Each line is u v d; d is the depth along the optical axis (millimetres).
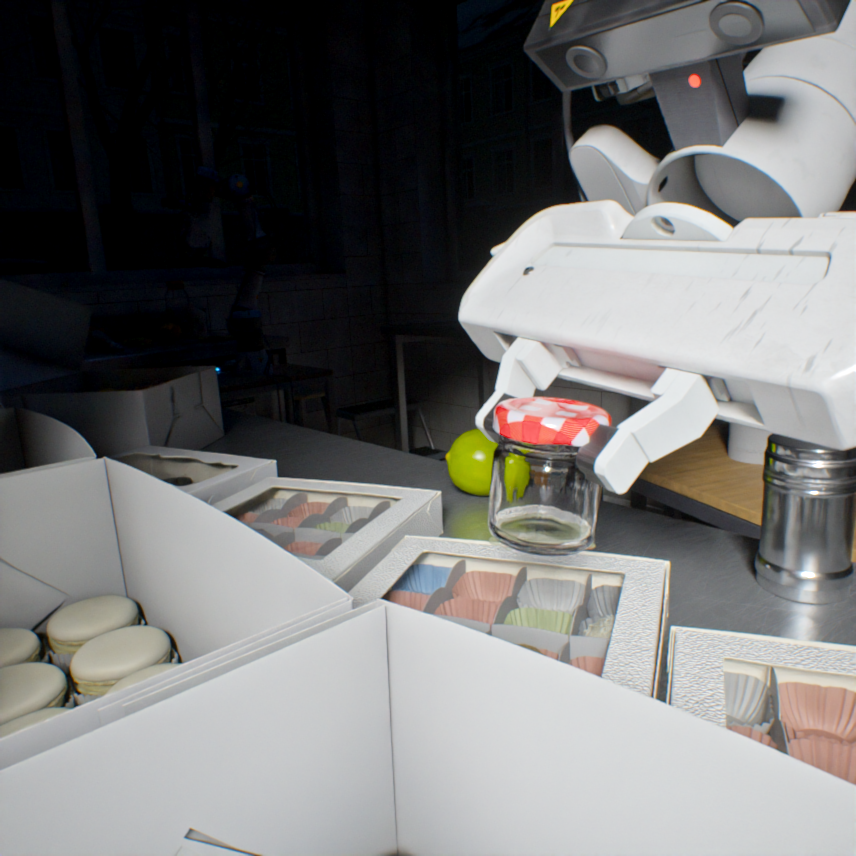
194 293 2931
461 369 3309
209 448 861
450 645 190
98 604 383
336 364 3477
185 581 334
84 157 2742
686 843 147
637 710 154
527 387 311
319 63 3274
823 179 269
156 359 2170
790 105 272
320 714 192
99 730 151
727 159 308
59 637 357
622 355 262
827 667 279
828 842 126
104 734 152
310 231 3495
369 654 201
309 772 193
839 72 277
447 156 3366
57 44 2623
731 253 259
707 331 236
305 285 3293
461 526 554
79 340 912
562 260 325
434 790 204
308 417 3407
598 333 271
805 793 129
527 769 177
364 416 3254
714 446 1158
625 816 157
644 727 153
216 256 3169
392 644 205
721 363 225
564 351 301
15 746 151
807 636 368
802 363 205
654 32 246
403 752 211
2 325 920
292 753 188
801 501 392
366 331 3576
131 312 2767
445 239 3461
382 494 529
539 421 250
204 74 3017
